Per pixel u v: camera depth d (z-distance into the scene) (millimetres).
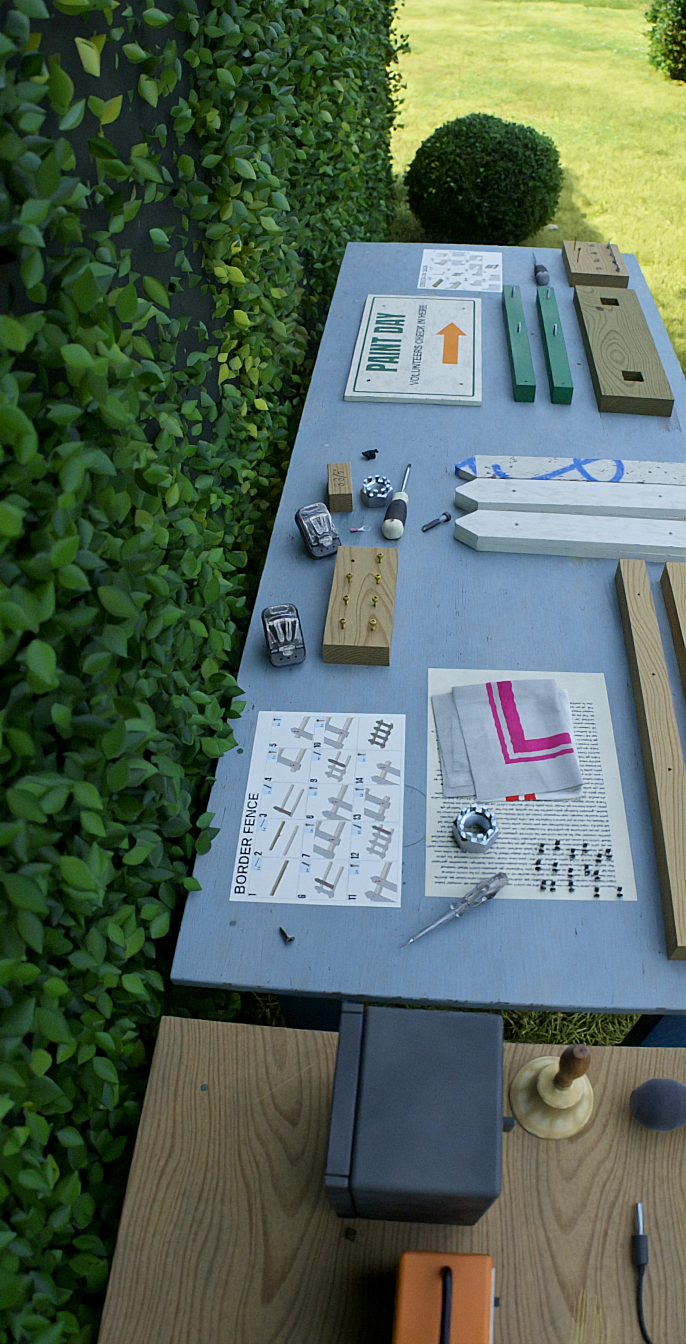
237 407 1308
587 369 1654
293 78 1378
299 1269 688
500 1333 648
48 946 680
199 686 991
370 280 1947
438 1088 606
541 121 5418
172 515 983
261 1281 682
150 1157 754
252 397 1383
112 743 674
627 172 4595
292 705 1108
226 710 1136
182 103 944
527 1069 793
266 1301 670
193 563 973
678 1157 738
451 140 3362
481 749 1044
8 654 608
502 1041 629
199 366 1036
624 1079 791
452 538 1316
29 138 573
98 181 745
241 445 1388
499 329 1769
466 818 967
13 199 564
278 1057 817
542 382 1620
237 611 1245
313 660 1158
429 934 900
